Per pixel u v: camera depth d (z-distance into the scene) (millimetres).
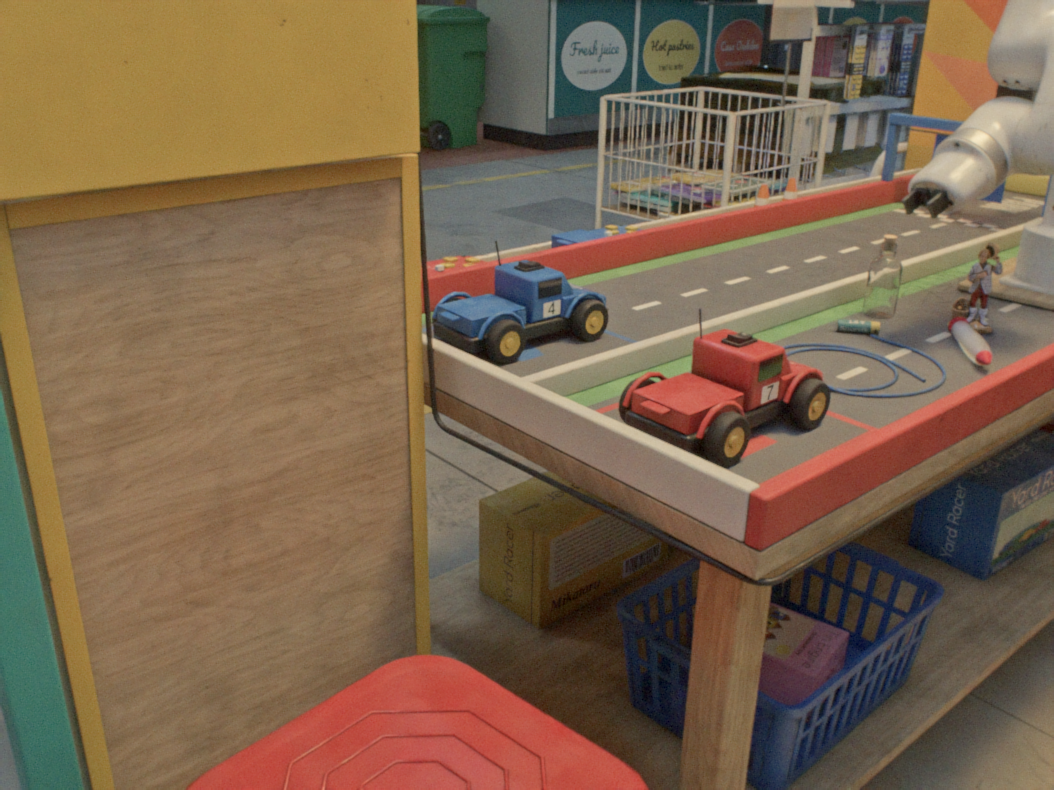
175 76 707
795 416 920
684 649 1114
